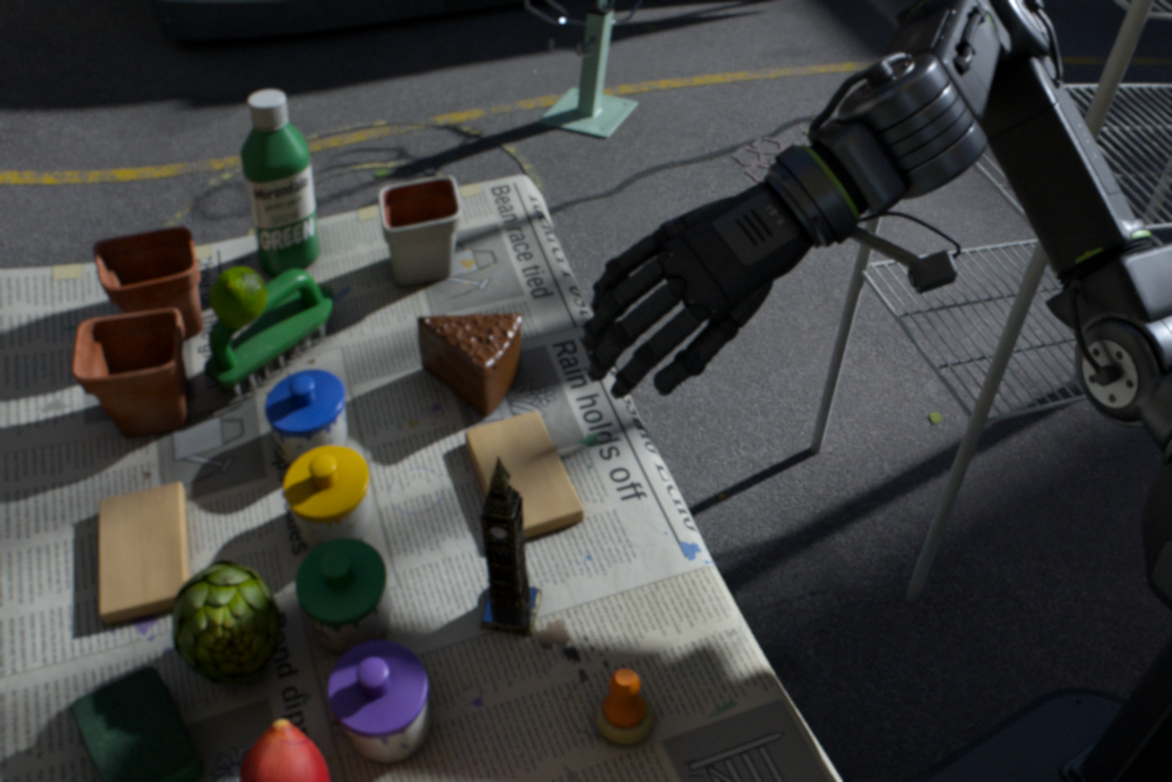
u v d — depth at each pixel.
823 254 2.398
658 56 2.787
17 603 0.681
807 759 0.843
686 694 0.845
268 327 0.887
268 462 0.839
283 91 2.274
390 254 0.982
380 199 0.970
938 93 0.599
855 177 0.600
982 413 1.548
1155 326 0.854
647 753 0.803
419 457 0.900
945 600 1.897
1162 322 0.862
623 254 0.588
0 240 1.725
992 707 1.788
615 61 2.717
